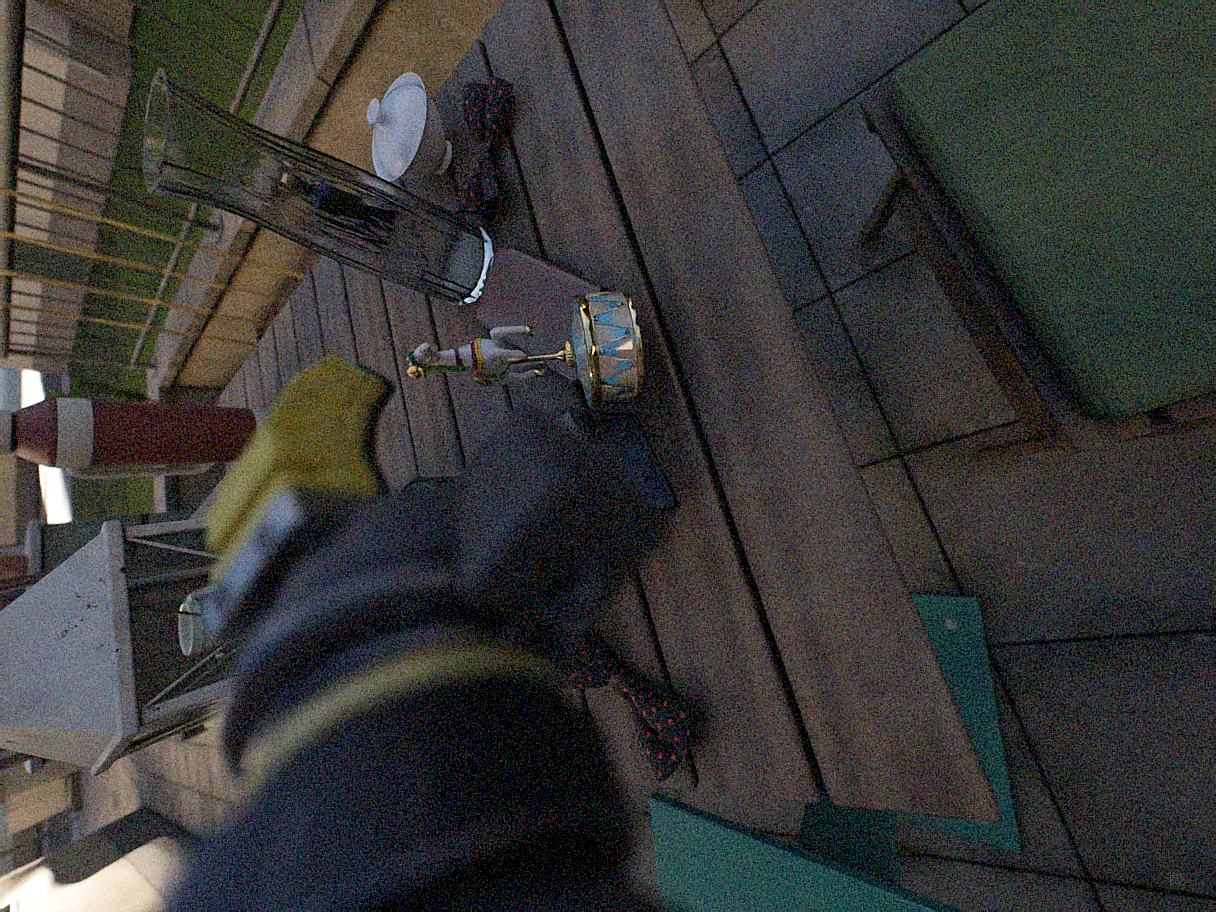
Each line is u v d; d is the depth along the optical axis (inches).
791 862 14.00
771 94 37.29
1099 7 13.42
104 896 119.63
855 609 8.57
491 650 2.03
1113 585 25.62
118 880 126.48
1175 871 24.19
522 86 14.19
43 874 147.75
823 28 34.97
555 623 2.61
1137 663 25.06
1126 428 14.07
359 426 3.67
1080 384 13.81
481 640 2.09
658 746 10.20
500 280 13.79
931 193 17.07
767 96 37.48
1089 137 13.52
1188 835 23.94
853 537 8.60
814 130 35.30
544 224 13.55
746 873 14.83
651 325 11.30
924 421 30.92
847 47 33.97
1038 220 14.17
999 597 28.52
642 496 2.32
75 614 9.47
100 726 8.80
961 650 29.21
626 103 11.82
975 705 28.76
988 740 28.37
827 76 34.78
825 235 34.76
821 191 34.95
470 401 15.58
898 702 8.15
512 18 14.50
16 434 18.28
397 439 18.38
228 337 79.96
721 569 10.15
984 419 29.04
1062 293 13.83
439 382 16.68
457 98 16.20
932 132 15.86
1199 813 23.73
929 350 30.79
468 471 2.50
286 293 71.10
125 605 9.72
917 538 31.08
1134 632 25.14
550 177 13.43
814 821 20.10
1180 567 24.18
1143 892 24.88
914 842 31.03
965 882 29.39
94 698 8.96
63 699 8.85
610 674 11.27
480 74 15.44
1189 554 24.01
